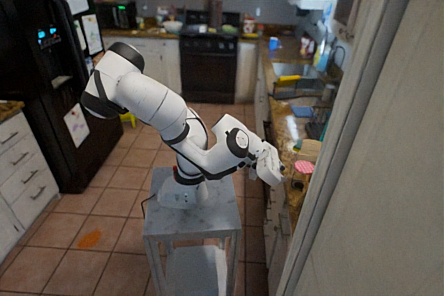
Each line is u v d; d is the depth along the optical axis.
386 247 0.447
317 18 3.002
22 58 1.597
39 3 1.600
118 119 2.798
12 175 1.718
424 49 0.386
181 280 1.480
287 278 0.968
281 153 1.365
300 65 2.734
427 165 0.366
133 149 2.895
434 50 0.367
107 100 0.673
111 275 1.744
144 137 3.097
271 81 2.194
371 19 0.469
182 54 3.443
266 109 2.298
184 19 3.695
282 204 1.340
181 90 3.842
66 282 1.695
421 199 0.373
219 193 1.196
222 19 3.690
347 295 0.575
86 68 2.032
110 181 2.471
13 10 1.438
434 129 0.357
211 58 3.452
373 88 0.519
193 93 3.765
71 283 1.692
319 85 2.358
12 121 1.684
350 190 0.586
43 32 1.644
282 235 1.122
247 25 3.490
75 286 1.677
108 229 2.036
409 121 0.409
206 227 1.041
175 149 0.790
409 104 0.412
